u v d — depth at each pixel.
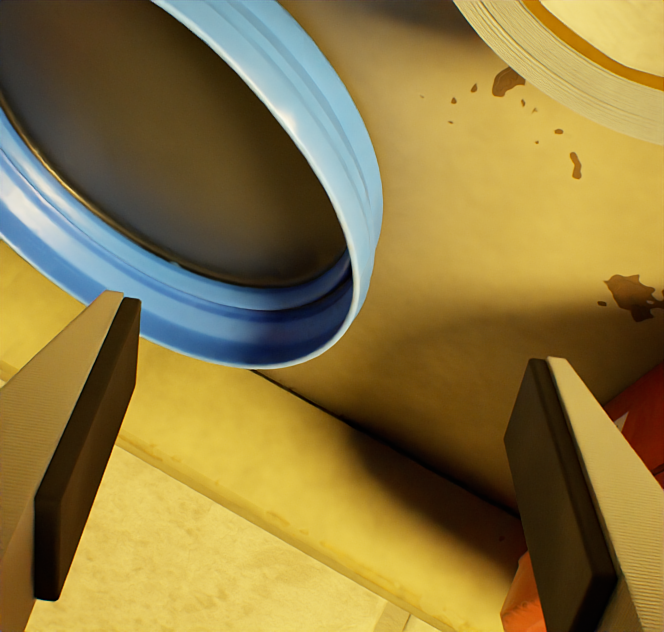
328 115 0.251
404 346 0.357
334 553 0.394
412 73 0.252
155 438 0.404
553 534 0.084
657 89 0.168
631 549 0.075
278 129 0.289
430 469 0.420
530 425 0.096
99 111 0.323
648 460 0.254
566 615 0.078
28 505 0.070
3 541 0.066
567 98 0.178
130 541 0.414
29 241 0.376
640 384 0.297
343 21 0.250
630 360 0.300
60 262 0.381
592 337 0.300
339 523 0.399
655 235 0.255
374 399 0.399
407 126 0.268
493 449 0.384
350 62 0.260
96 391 0.083
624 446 0.088
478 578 0.398
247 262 0.357
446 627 0.392
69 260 0.383
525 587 0.287
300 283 0.348
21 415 0.078
